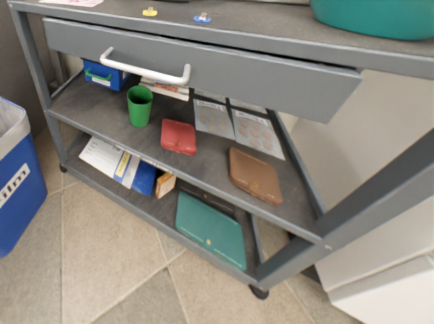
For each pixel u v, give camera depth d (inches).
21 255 21.34
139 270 20.28
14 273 20.11
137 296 18.69
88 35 11.22
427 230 11.23
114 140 16.46
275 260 14.05
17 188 20.27
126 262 20.82
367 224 8.83
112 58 11.15
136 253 21.46
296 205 12.00
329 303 18.26
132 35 9.75
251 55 7.58
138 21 9.69
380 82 15.33
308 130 22.42
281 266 13.33
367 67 6.30
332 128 19.13
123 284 19.40
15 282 19.54
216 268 20.38
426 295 11.67
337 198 17.26
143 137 16.70
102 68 22.09
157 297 18.63
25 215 22.64
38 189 24.10
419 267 11.34
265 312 17.82
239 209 20.52
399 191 7.56
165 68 9.67
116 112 19.50
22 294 18.83
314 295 18.70
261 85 7.77
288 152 15.36
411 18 6.06
